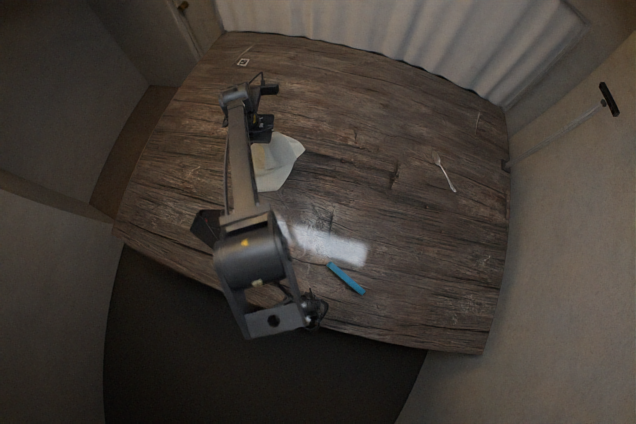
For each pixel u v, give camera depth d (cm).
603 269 37.3
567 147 66.1
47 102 83.7
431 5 63.1
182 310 149.9
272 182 83.4
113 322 143.9
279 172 85.5
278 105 92.3
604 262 37.5
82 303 113.6
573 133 61.2
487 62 75.9
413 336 73.2
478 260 78.9
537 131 90.6
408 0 64.7
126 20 99.1
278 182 83.9
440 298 76.0
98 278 131.8
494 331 90.0
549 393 38.5
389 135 89.6
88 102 128.0
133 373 134.4
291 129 89.7
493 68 77.9
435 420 93.8
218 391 136.5
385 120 91.2
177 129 90.2
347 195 84.0
